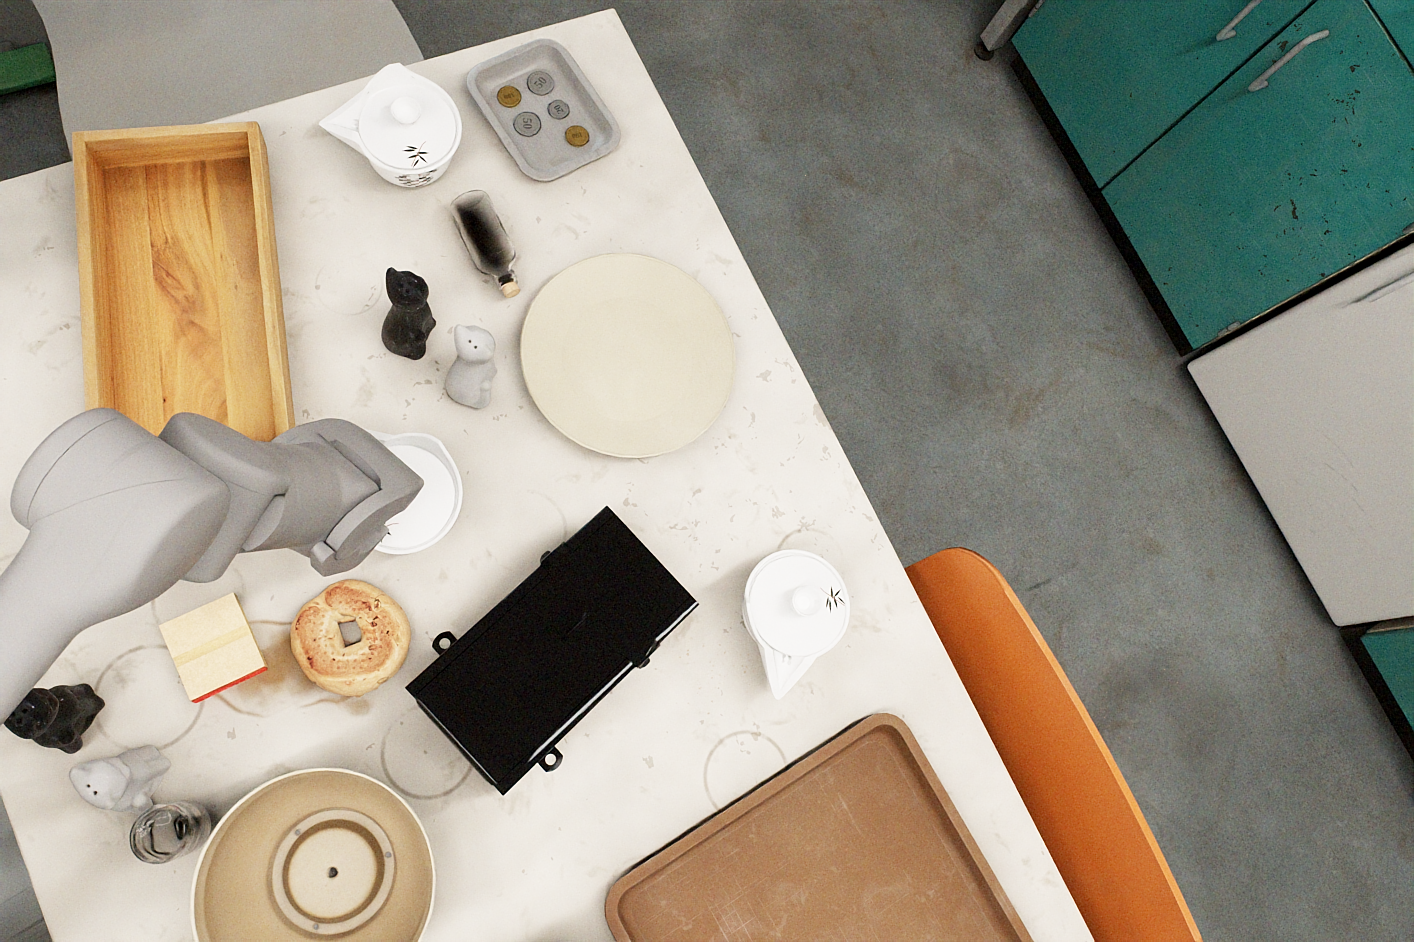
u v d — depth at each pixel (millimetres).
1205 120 1670
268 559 848
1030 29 1934
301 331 905
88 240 836
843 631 875
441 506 830
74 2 1184
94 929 751
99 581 435
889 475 1797
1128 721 1765
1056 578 1810
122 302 869
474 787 833
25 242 876
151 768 754
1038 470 1861
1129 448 1914
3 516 814
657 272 974
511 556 890
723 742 884
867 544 961
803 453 972
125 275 876
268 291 855
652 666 889
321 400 892
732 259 1013
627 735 869
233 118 945
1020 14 1962
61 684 791
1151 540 1870
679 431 937
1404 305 1509
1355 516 1725
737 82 1954
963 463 1833
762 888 855
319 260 926
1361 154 1460
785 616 861
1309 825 1782
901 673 934
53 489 434
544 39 1011
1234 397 1862
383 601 833
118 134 865
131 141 871
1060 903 906
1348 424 1670
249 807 723
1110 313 1988
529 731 762
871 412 1823
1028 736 965
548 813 839
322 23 1312
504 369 934
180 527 446
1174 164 1759
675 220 1011
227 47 1279
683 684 891
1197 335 1858
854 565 952
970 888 890
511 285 928
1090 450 1895
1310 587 1914
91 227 845
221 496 470
